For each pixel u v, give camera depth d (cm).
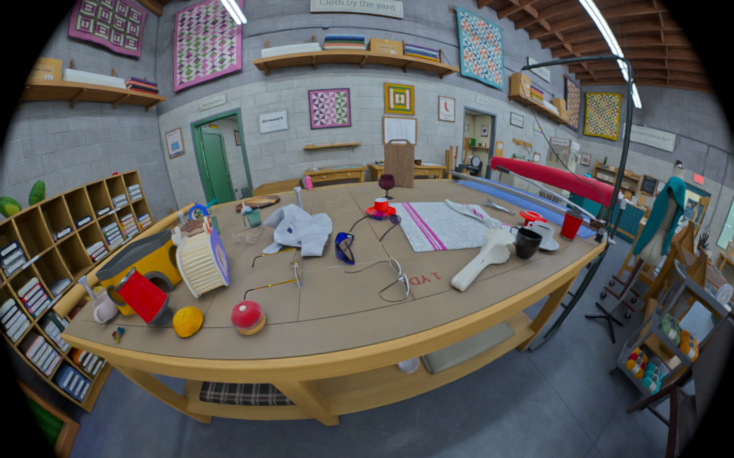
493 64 228.5
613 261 154.2
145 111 126.8
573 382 60.2
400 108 261.5
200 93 170.0
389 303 34.8
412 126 279.8
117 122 83.9
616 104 180.6
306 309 33.8
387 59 200.4
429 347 29.1
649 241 45.1
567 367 70.7
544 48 206.9
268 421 66.6
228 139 423.4
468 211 75.5
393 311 33.0
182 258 30.0
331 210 85.3
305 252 48.8
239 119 212.6
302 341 27.4
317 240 53.6
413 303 34.5
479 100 273.3
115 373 48.5
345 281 41.1
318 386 72.5
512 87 254.8
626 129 24.6
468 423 63.7
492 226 61.0
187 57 124.6
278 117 228.1
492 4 153.3
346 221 72.4
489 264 43.6
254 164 252.0
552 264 40.4
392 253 50.7
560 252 45.3
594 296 114.1
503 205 89.8
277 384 36.2
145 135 140.6
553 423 45.9
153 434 32.6
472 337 86.7
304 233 63.1
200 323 26.9
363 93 240.1
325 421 62.6
